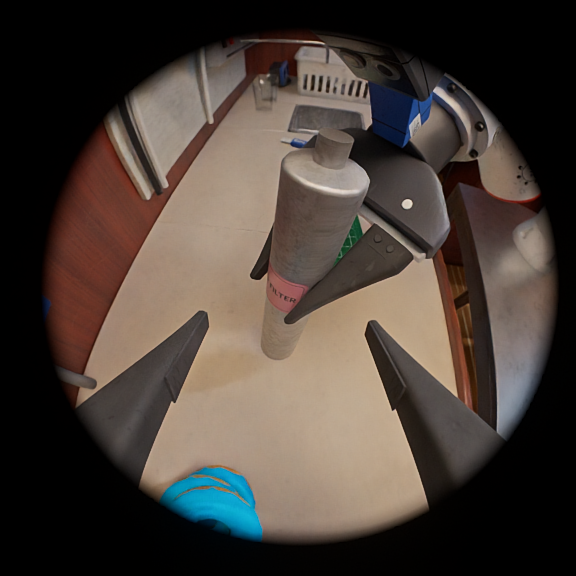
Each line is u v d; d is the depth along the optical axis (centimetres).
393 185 12.2
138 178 36.9
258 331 35.9
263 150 61.0
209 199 50.0
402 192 12.0
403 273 43.1
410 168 11.9
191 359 9.2
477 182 98.8
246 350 34.3
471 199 56.1
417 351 35.7
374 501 25.3
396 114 10.1
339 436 29.3
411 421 7.0
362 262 13.1
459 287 150.4
